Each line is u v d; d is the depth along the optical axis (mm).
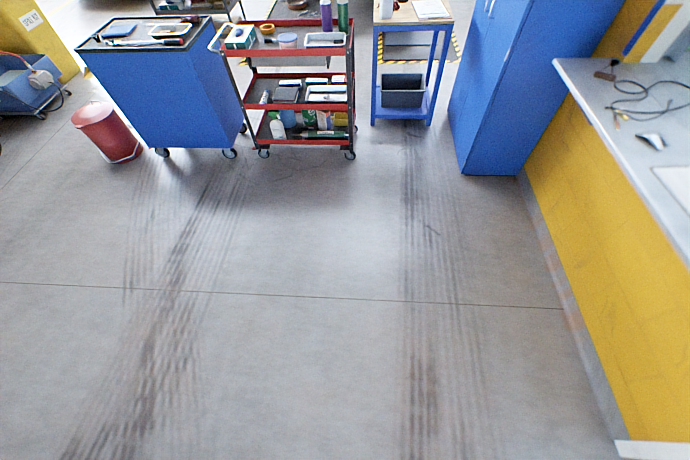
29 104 2867
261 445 1387
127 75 1914
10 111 2924
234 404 1487
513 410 1423
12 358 1663
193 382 1553
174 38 1827
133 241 2088
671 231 845
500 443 1353
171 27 1892
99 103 2370
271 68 3399
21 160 2649
